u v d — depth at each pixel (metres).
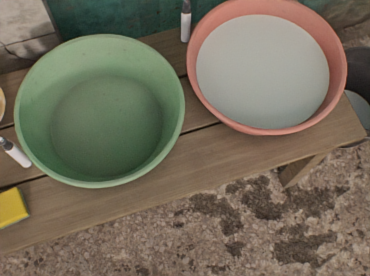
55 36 1.038
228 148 0.977
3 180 0.939
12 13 0.927
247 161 0.967
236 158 0.969
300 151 0.978
